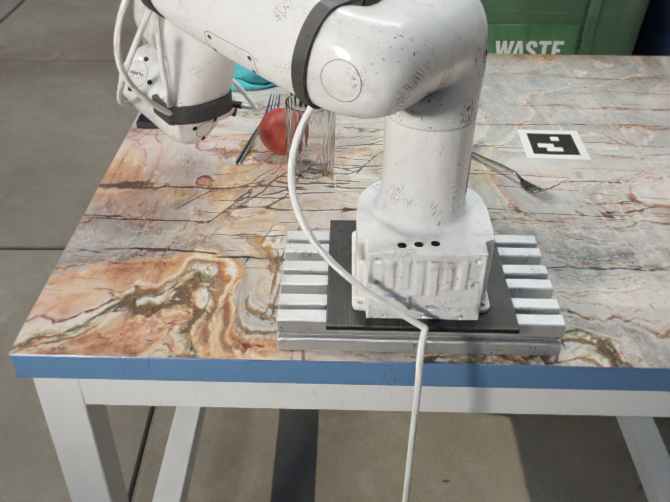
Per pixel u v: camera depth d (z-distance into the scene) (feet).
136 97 2.744
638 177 3.280
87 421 2.558
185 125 2.697
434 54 1.762
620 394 2.427
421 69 1.735
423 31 1.740
